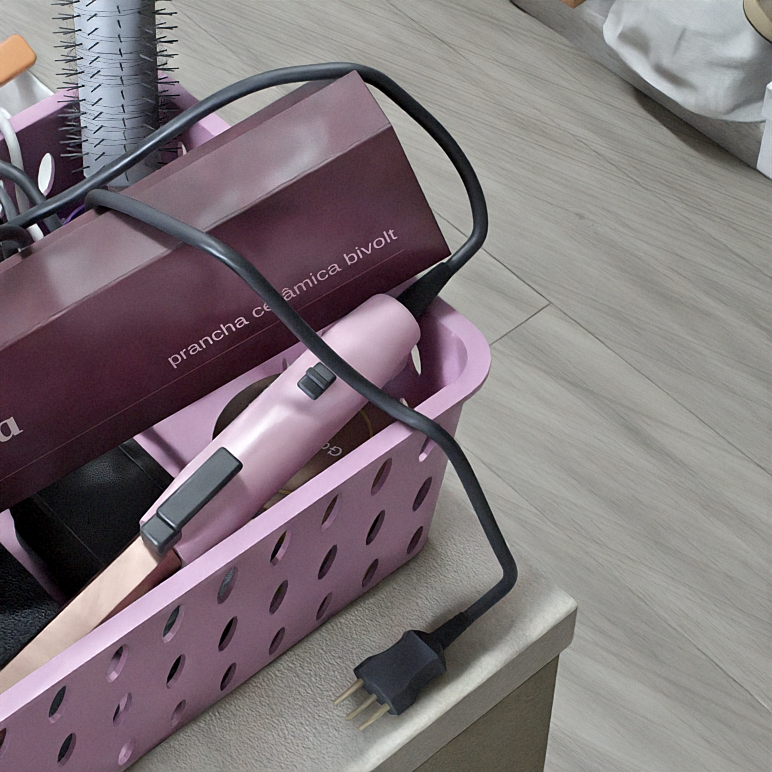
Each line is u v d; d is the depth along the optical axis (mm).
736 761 1491
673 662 1549
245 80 879
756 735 1506
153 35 975
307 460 882
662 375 1745
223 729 943
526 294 1809
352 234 884
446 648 973
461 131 1955
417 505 961
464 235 1860
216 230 845
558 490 1661
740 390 1734
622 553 1618
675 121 1965
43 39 2047
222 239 851
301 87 882
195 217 850
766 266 1834
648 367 1751
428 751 968
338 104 860
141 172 1000
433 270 919
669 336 1776
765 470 1676
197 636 876
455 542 1015
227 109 1976
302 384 870
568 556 1616
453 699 955
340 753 934
